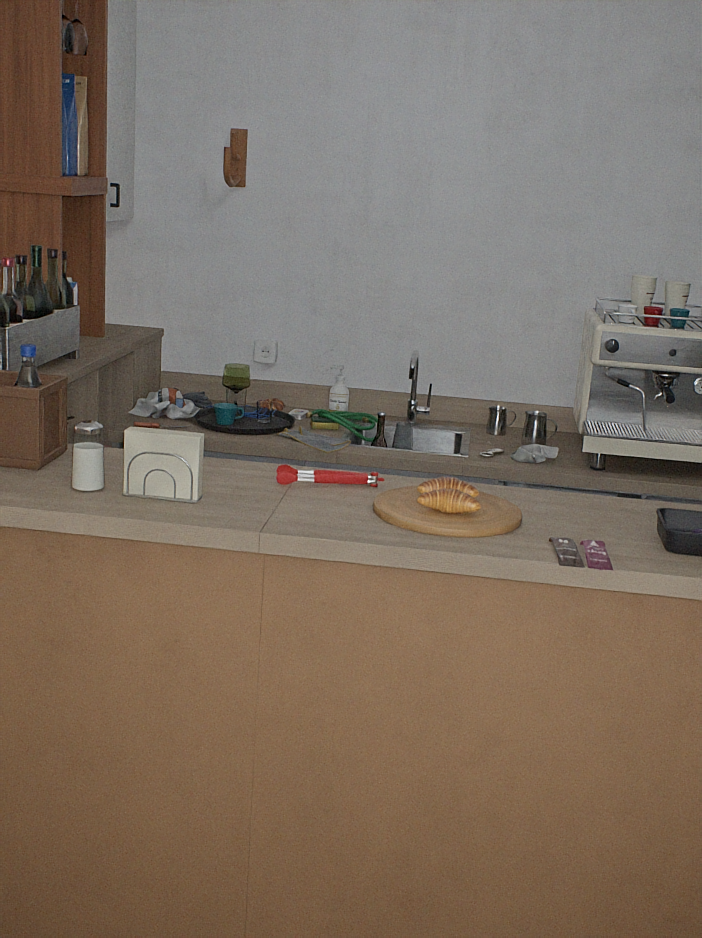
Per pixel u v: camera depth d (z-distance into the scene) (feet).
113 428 12.427
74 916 7.837
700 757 6.994
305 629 7.109
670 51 12.644
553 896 7.350
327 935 7.628
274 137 13.392
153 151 13.605
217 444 12.229
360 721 7.216
